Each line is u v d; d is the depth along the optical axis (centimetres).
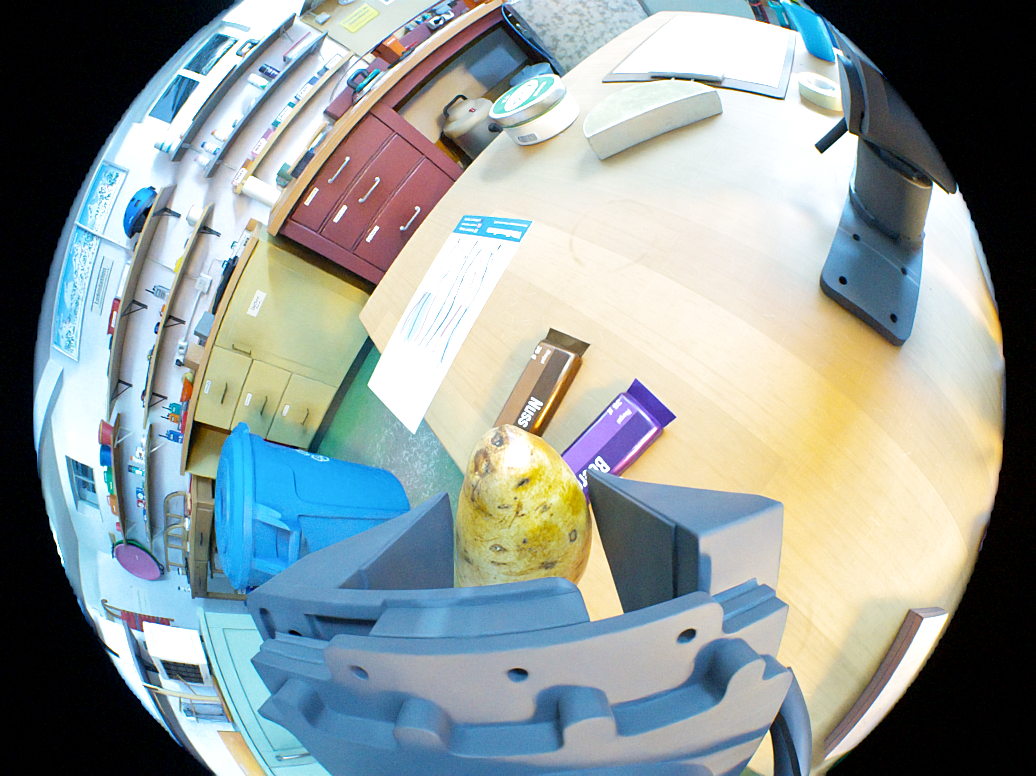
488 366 26.3
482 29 87.0
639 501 7.5
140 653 29.5
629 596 8.4
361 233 126.0
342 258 126.7
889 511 9.3
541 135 30.0
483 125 139.8
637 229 22.1
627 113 21.7
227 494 76.8
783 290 15.6
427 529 9.5
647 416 17.6
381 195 120.5
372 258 135.9
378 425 160.5
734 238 17.9
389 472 143.0
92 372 79.2
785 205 15.9
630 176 23.6
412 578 7.6
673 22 25.7
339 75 102.6
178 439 127.5
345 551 6.5
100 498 99.0
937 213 6.5
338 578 5.1
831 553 10.9
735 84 18.8
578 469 18.9
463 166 177.5
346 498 108.8
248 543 70.8
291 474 93.1
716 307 17.9
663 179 21.8
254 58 60.7
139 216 63.0
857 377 12.1
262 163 110.8
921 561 6.5
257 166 105.8
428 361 30.3
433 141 161.8
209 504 137.2
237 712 37.3
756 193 17.3
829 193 13.8
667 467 17.5
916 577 6.4
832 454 12.3
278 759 31.4
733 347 16.9
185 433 118.3
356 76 93.3
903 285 9.6
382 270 145.0
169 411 138.6
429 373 29.8
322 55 87.4
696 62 21.8
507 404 22.7
